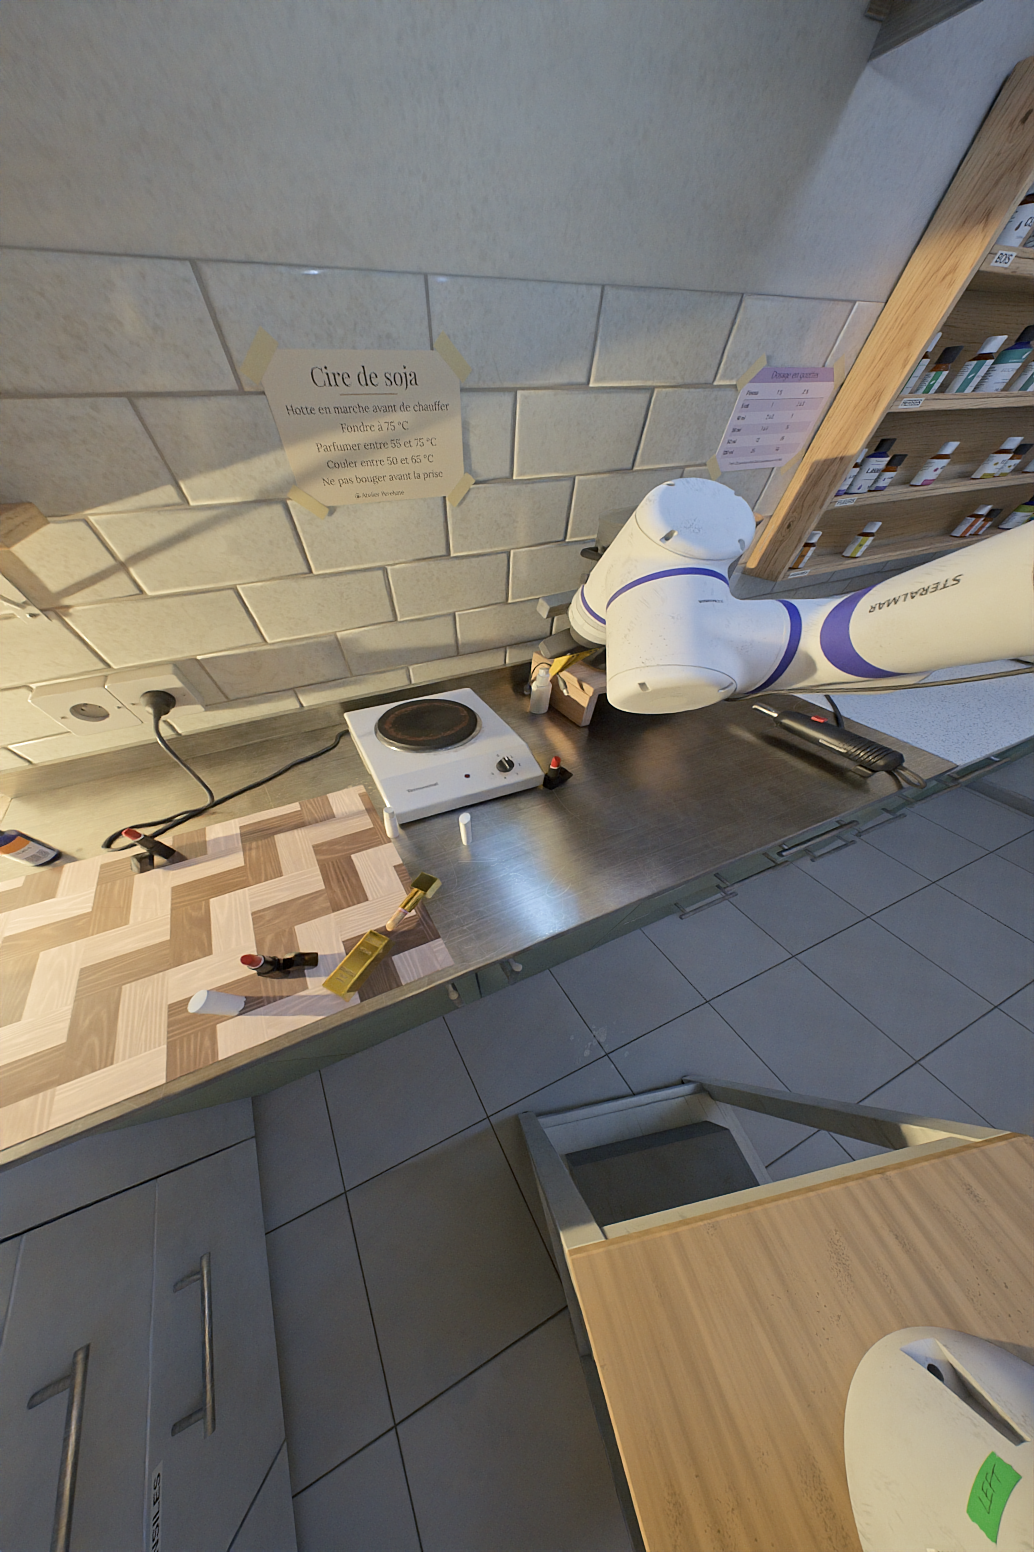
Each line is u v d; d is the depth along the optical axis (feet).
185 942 1.450
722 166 1.296
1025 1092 3.065
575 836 1.769
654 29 1.061
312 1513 1.953
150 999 1.307
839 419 2.075
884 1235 1.057
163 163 0.960
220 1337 1.849
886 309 1.796
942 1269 1.013
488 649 2.530
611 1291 1.002
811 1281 1.005
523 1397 2.169
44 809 2.000
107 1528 1.235
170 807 1.984
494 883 1.601
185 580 1.634
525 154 1.139
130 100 0.892
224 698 2.117
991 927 4.037
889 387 1.887
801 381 1.924
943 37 1.256
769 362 1.809
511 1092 3.157
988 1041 3.316
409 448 1.563
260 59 0.909
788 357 1.823
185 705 1.928
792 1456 0.837
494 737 1.989
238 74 0.913
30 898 1.609
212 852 1.758
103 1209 1.647
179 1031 1.234
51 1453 1.201
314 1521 1.939
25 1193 1.436
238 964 1.384
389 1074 3.269
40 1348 1.285
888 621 0.798
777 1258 1.034
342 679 2.300
